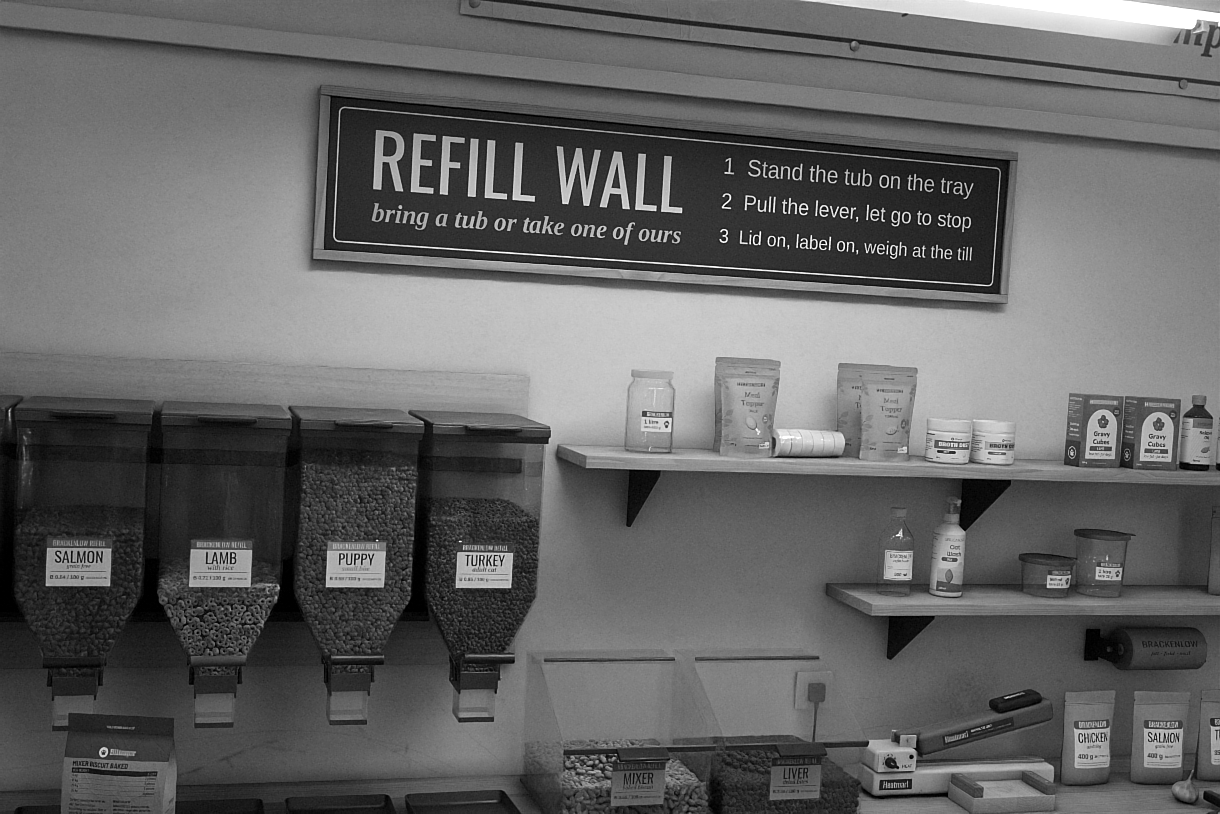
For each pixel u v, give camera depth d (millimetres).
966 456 3161
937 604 3113
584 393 3113
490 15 2995
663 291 3146
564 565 3127
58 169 2799
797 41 3177
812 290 3209
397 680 3046
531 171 3029
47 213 2799
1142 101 3434
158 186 2851
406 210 2965
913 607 3098
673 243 3123
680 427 3177
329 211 2923
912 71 3269
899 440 3121
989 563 3407
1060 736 3491
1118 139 3394
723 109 3155
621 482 3149
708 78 3111
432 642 3038
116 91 2818
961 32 3281
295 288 2935
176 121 2852
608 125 3067
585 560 3139
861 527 3311
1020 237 3371
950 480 3364
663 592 3192
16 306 2796
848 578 3311
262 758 2981
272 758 2986
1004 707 3181
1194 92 3463
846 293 3233
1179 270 3493
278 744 2988
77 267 2821
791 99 3166
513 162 3018
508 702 3114
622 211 3088
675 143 3110
